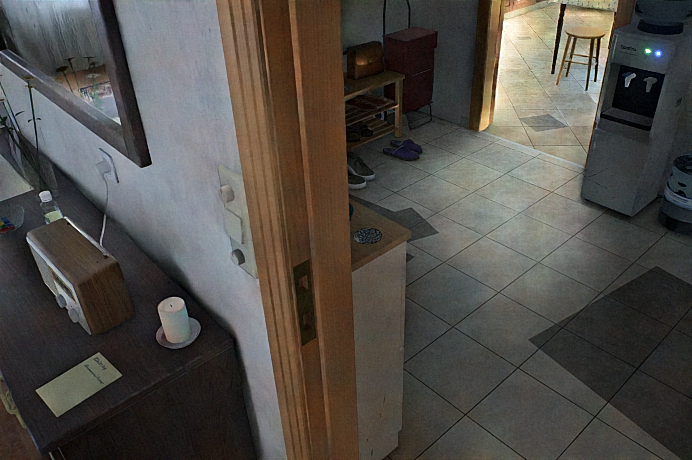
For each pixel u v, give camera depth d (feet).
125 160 4.846
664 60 8.712
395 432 6.365
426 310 8.473
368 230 4.994
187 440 4.448
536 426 6.687
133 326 4.426
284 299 3.393
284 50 2.624
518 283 8.901
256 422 4.972
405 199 11.192
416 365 7.575
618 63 9.277
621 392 7.040
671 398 6.923
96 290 4.134
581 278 8.934
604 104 9.819
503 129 13.769
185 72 3.288
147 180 4.603
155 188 4.528
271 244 3.208
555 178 11.647
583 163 12.144
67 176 6.928
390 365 5.686
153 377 3.976
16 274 5.060
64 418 3.703
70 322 4.493
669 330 7.894
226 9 2.572
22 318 4.555
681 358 7.454
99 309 4.211
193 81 3.255
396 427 6.331
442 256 9.579
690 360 7.417
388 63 13.340
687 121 10.034
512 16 22.874
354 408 4.246
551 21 22.121
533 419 6.772
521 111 14.660
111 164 5.135
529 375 7.349
